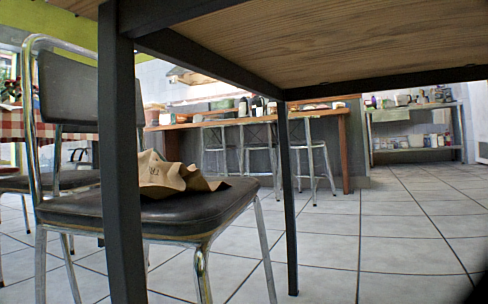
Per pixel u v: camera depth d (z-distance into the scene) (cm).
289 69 63.3
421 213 153.8
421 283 79.7
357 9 33.4
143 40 31.6
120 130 26.8
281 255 117.3
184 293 89.9
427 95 382.0
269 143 238.8
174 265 113.1
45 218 45.9
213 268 108.8
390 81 73.8
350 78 76.9
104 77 27.4
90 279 100.2
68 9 29.1
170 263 115.2
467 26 37.9
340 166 255.3
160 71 657.1
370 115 437.0
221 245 133.9
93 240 146.6
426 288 76.0
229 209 42.8
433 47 49.2
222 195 48.4
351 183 249.6
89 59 675.8
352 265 100.9
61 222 45.2
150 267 111.6
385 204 184.2
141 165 58.2
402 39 44.8
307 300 80.6
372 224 146.1
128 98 28.1
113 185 26.2
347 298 78.9
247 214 188.3
